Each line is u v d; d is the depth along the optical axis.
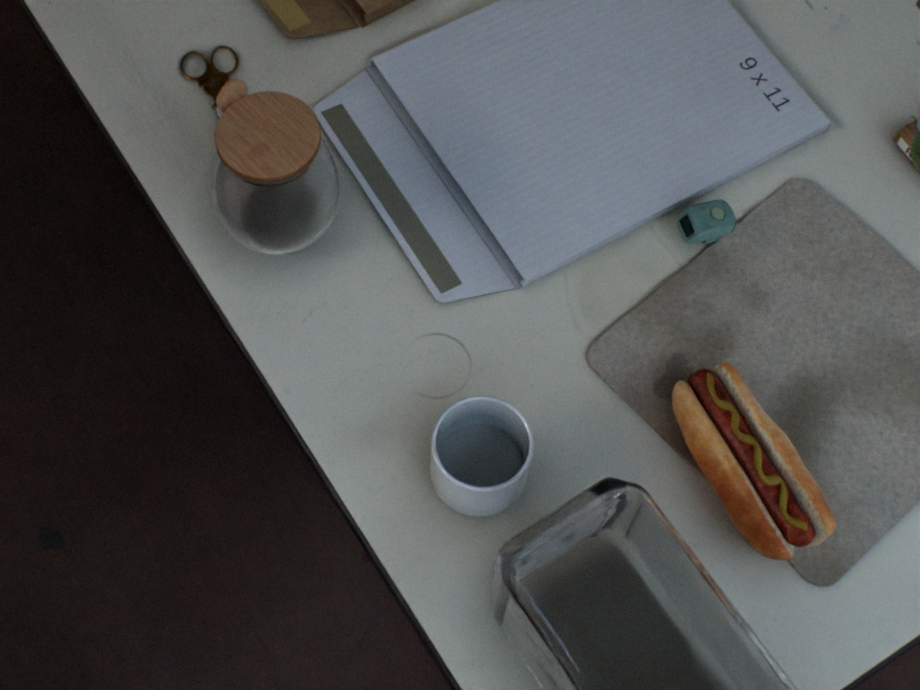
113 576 1.869
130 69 1.171
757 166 1.148
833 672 0.960
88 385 1.994
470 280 1.087
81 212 2.123
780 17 1.220
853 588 0.988
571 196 1.117
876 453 1.031
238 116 1.015
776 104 1.164
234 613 1.851
